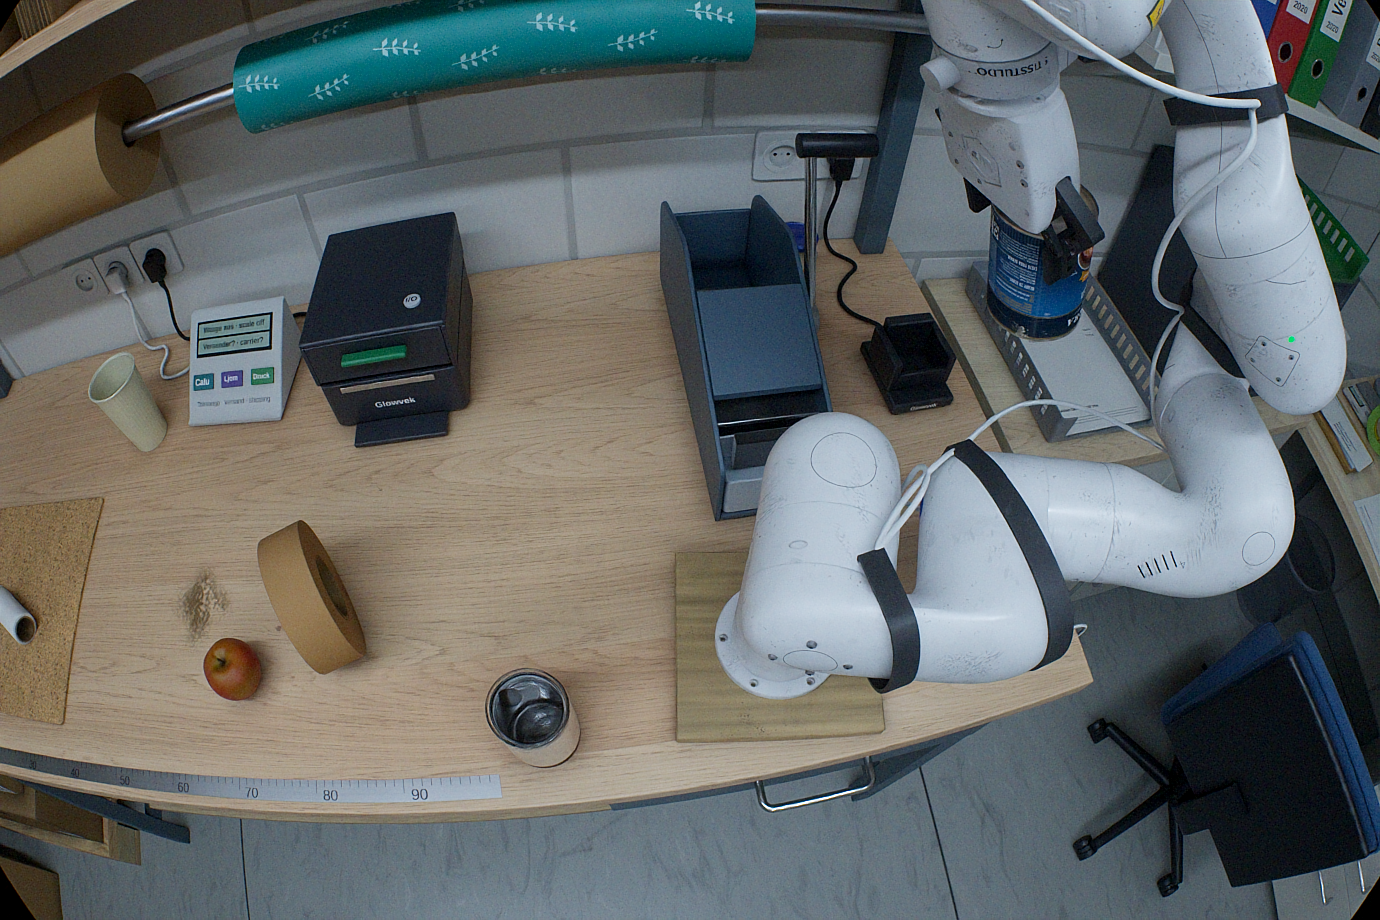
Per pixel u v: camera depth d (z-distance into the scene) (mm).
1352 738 615
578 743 645
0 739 541
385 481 824
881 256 1093
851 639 402
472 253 1017
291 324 894
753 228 954
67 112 459
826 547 421
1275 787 748
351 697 668
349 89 557
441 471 835
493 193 941
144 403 784
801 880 1334
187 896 1143
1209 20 252
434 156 869
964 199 1086
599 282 1030
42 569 697
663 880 1330
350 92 561
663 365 941
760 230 921
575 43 577
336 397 813
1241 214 263
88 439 837
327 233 922
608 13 564
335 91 554
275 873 1235
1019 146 365
